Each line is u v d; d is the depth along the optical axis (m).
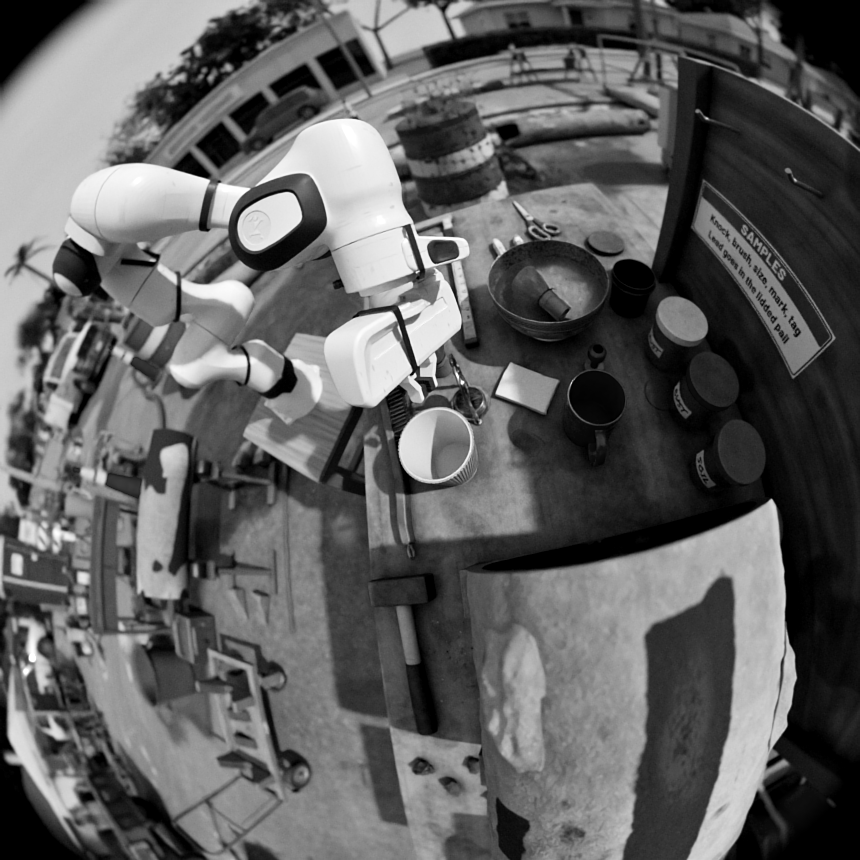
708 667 0.083
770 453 0.274
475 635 0.211
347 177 0.198
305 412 0.804
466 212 0.708
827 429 0.153
